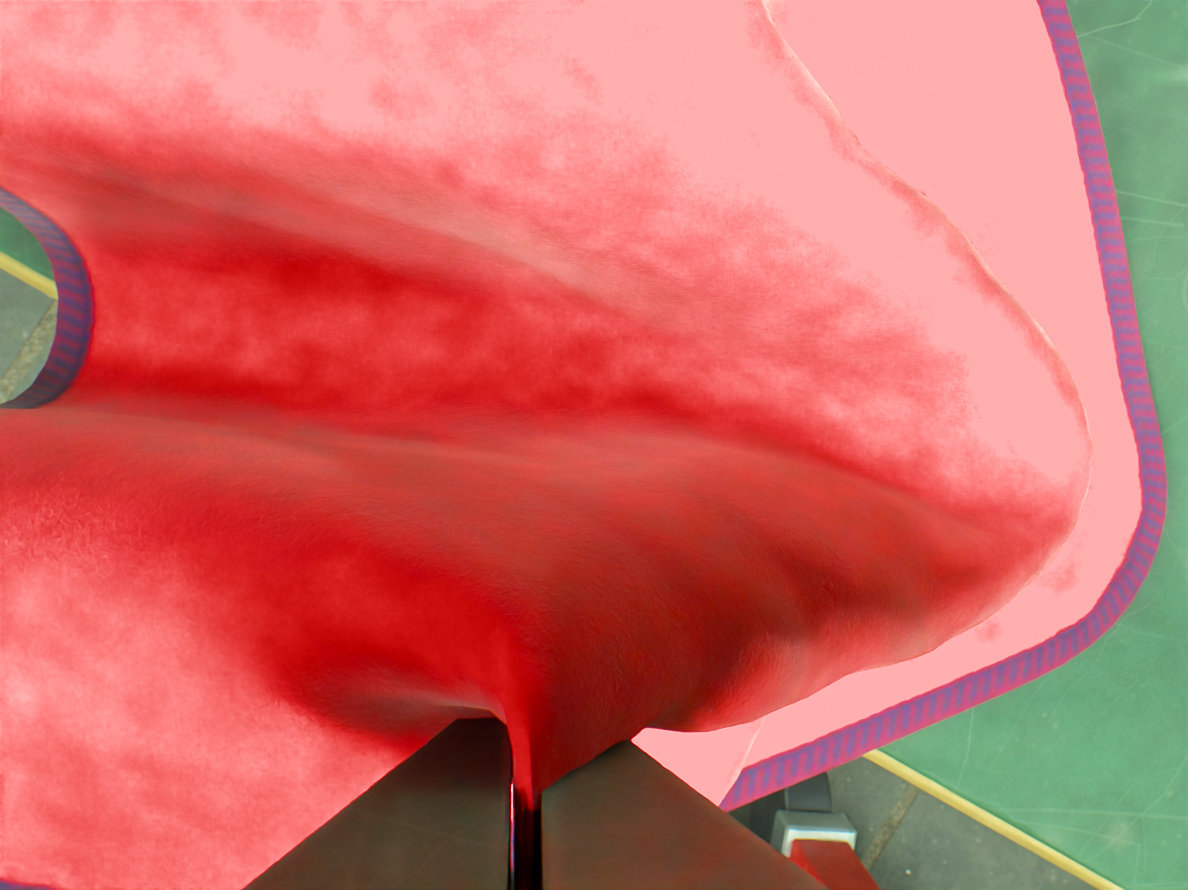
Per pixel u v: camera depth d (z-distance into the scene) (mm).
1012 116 219
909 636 158
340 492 132
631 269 171
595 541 136
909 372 178
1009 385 178
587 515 140
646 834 111
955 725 239
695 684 132
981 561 171
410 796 115
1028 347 178
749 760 230
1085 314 232
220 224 179
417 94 159
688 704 132
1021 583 174
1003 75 219
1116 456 238
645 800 116
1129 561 241
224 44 161
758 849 109
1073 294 230
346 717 127
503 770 120
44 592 132
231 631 126
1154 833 248
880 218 167
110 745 132
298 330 186
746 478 160
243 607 126
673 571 137
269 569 126
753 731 218
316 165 166
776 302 172
